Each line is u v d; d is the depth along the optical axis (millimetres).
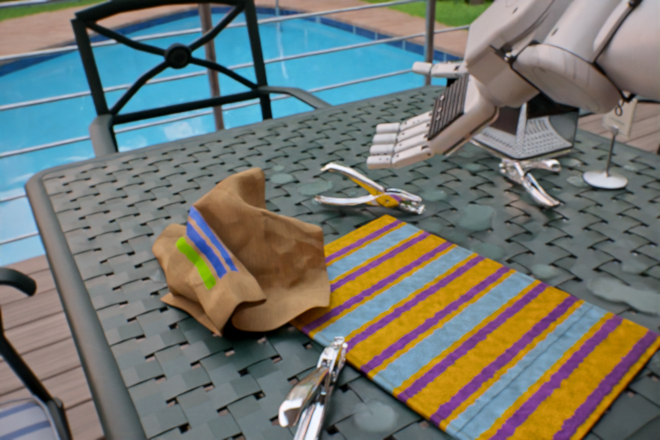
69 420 1448
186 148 1049
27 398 880
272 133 1101
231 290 565
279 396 515
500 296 621
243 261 646
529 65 503
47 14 7429
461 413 483
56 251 745
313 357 558
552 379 513
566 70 460
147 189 903
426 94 1284
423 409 488
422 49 5382
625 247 710
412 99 1253
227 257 597
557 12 519
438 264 679
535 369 525
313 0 7677
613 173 878
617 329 568
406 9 6809
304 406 423
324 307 615
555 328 573
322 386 474
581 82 458
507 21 532
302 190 874
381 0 7347
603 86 458
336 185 891
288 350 568
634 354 537
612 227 751
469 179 892
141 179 938
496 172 913
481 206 810
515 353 544
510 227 761
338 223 786
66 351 1675
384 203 796
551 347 549
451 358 541
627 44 430
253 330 584
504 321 585
